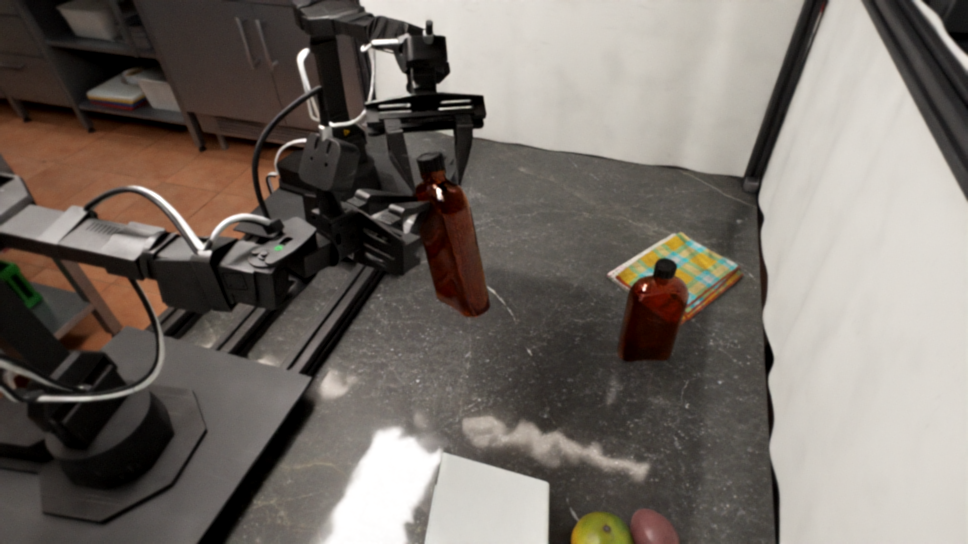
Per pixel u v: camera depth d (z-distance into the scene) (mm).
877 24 667
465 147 677
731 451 835
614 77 1334
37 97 3176
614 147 1449
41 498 745
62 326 1843
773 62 1204
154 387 875
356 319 1051
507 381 937
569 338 1006
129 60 3415
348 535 753
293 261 533
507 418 883
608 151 1464
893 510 488
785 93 1201
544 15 1290
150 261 488
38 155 3076
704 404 897
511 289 1104
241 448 802
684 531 749
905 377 508
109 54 3288
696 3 1179
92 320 2134
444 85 1487
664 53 1258
